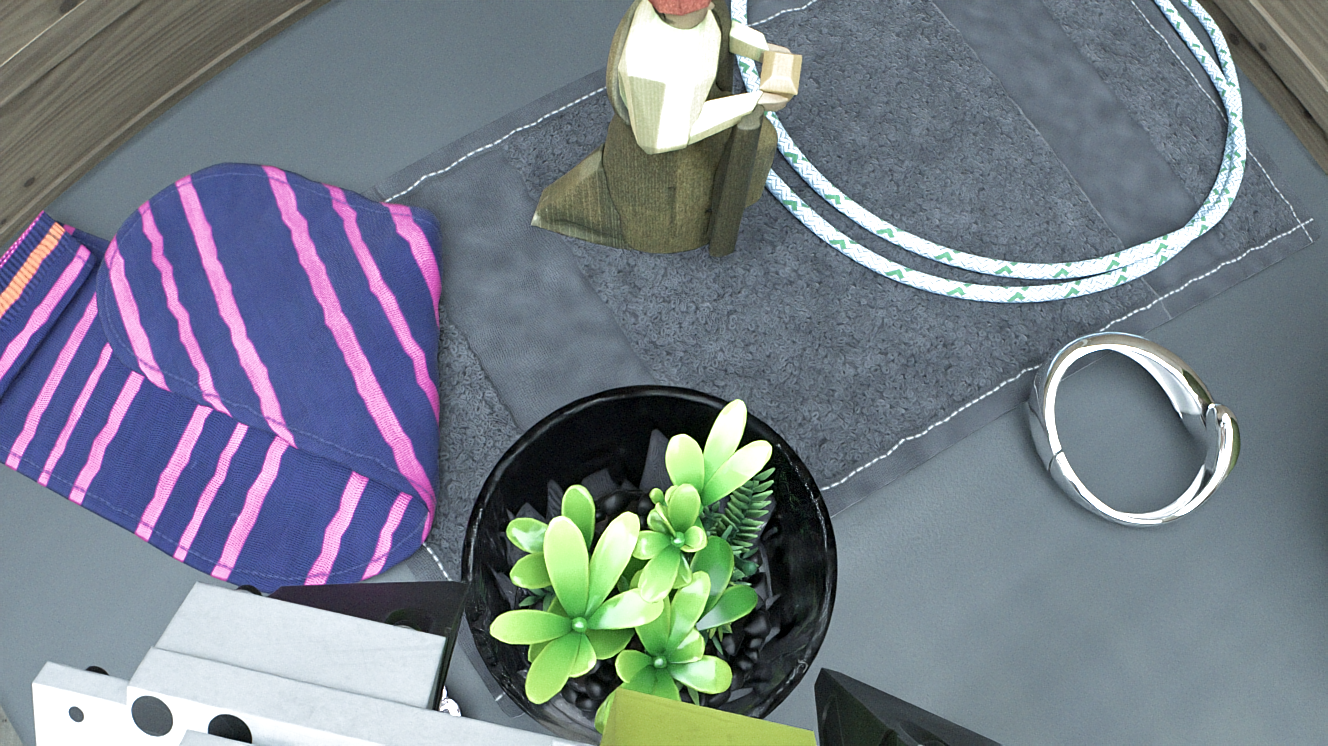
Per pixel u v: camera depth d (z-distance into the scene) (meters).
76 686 0.138
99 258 0.287
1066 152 0.354
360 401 0.296
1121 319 0.356
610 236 0.315
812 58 0.335
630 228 0.307
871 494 0.343
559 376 0.319
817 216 0.330
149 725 0.132
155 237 0.290
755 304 0.331
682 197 0.289
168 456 0.294
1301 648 0.375
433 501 0.302
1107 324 0.355
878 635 0.343
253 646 0.146
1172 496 0.364
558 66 0.322
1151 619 0.362
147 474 0.293
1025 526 0.353
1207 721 0.366
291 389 0.296
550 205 0.306
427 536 0.311
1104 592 0.359
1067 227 0.353
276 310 0.295
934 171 0.343
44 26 0.329
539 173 0.317
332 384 0.295
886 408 0.339
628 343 0.323
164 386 0.292
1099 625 0.358
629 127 0.257
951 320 0.344
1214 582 0.367
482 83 0.317
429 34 0.312
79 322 0.286
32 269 0.274
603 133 0.321
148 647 0.296
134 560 0.295
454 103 0.315
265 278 0.295
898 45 0.342
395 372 0.296
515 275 0.316
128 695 0.129
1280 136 0.379
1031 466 0.354
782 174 0.333
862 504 0.342
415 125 0.312
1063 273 0.347
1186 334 0.367
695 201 0.293
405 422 0.298
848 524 0.341
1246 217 0.369
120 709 0.140
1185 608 0.365
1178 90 0.364
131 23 0.376
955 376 0.344
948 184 0.344
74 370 0.286
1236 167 0.357
